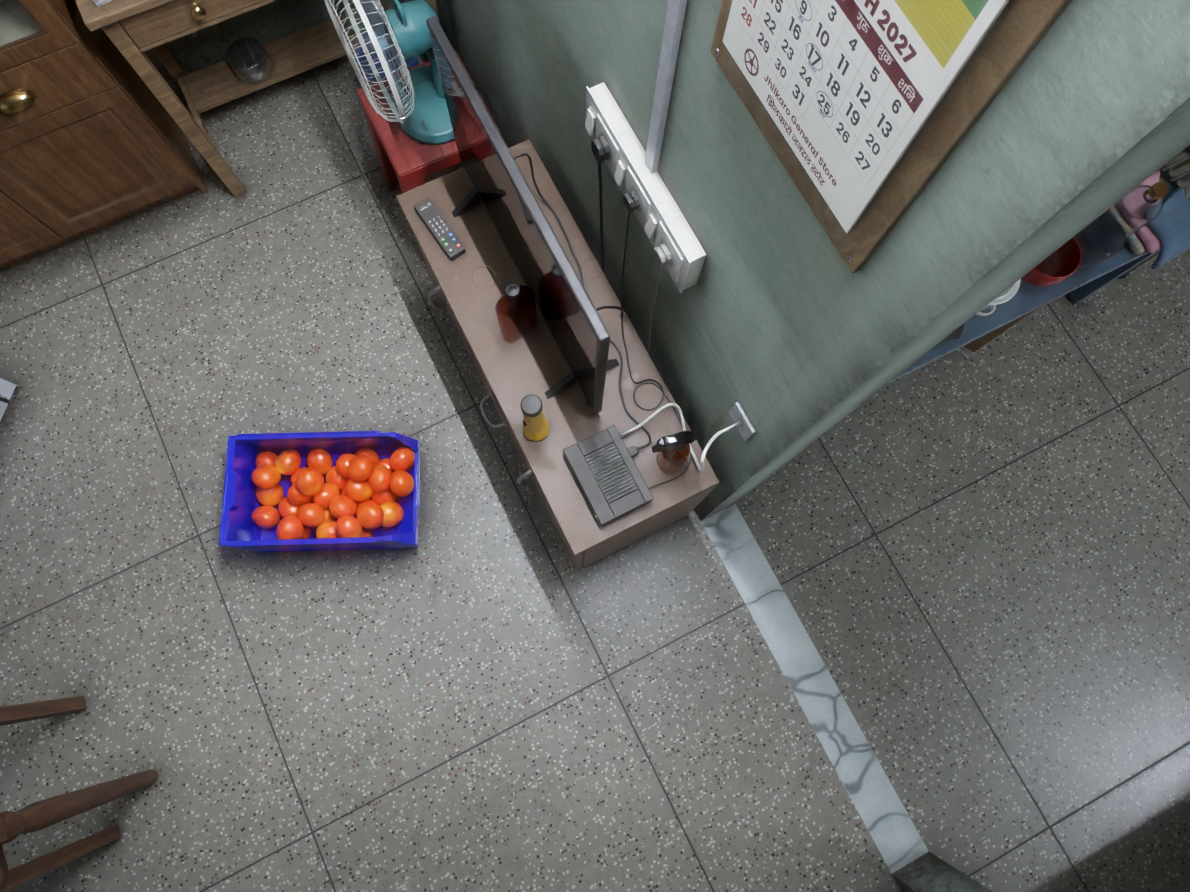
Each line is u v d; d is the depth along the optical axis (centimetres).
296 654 211.2
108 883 196.8
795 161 86.0
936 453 227.7
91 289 236.9
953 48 57.0
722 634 214.1
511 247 168.3
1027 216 60.2
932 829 202.6
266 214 244.0
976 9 53.6
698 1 92.0
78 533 218.5
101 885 196.7
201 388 229.6
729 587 217.3
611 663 211.8
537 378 173.9
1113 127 50.3
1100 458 228.0
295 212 244.3
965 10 54.5
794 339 109.5
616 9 115.1
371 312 236.3
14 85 183.0
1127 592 218.4
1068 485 225.9
